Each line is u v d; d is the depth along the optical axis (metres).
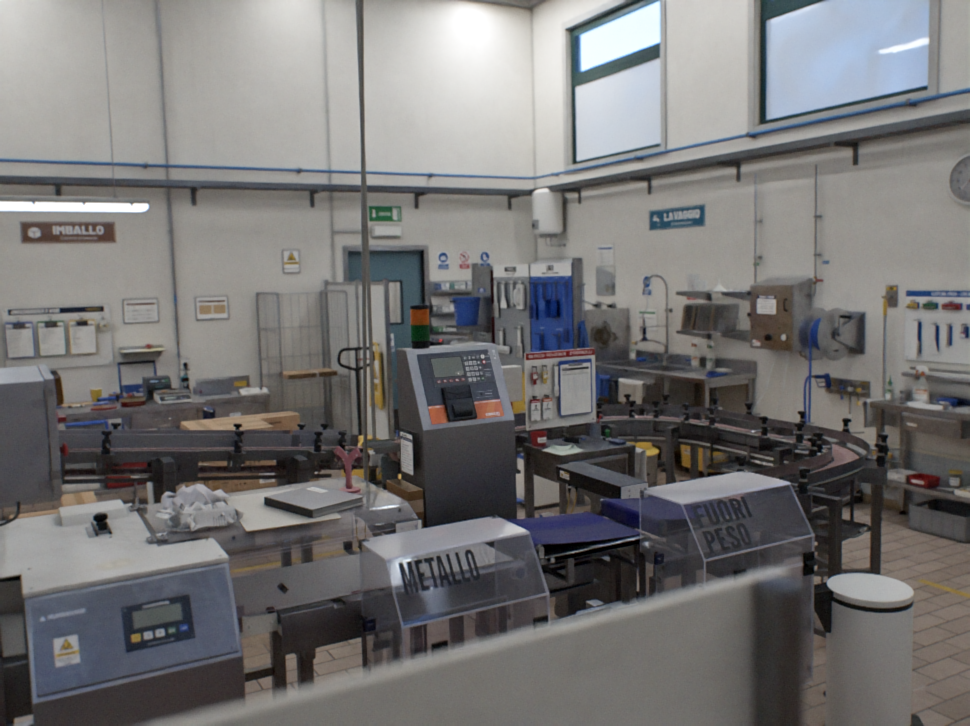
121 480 4.206
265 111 8.927
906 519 6.265
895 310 6.404
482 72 10.080
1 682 1.962
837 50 6.780
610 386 6.532
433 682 0.598
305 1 9.044
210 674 2.063
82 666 1.941
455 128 9.966
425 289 9.914
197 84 8.593
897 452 6.464
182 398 6.984
